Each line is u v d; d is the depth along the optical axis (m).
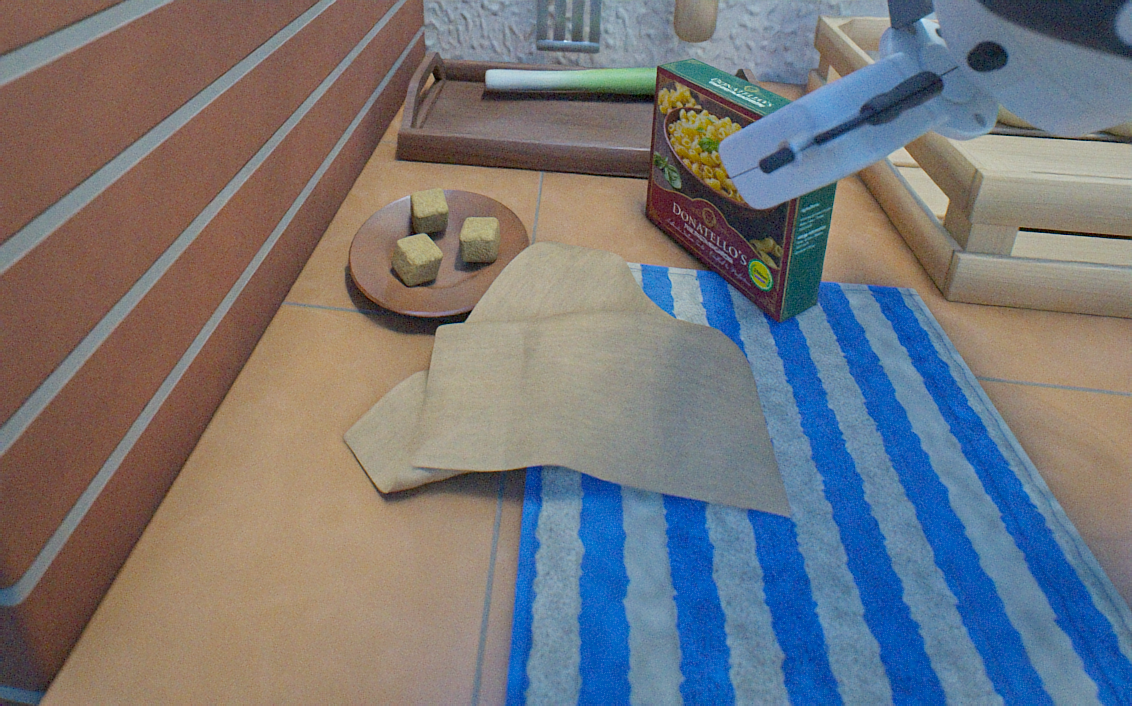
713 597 0.262
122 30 0.263
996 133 0.618
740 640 0.249
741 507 0.295
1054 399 0.353
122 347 0.272
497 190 0.536
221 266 0.346
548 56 0.782
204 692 0.237
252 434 0.332
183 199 0.310
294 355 0.378
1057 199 0.388
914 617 0.256
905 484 0.305
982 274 0.411
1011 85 0.241
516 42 0.781
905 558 0.276
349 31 0.523
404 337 0.391
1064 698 0.233
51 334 0.234
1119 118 0.233
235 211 0.358
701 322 0.398
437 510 0.297
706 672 0.240
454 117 0.644
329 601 0.263
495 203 0.492
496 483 0.309
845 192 0.536
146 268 0.285
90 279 0.252
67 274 0.240
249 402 0.349
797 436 0.328
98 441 0.260
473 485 0.308
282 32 0.405
